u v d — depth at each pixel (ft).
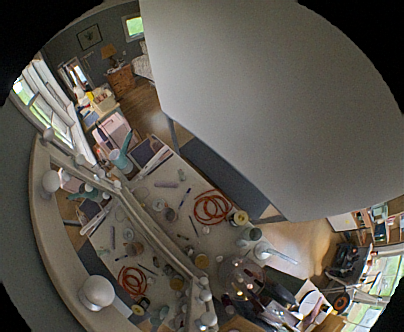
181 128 6.046
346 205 0.921
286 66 0.564
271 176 1.851
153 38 0.930
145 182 2.663
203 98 1.636
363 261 2.498
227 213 2.463
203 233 2.358
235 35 0.545
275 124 1.164
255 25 0.343
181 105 2.151
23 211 0.293
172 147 5.738
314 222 4.957
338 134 0.634
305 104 0.726
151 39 0.959
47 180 0.412
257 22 0.301
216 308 1.786
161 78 1.789
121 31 2.594
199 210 2.540
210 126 2.084
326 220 4.979
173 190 2.630
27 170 0.423
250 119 1.379
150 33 0.831
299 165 1.279
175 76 1.556
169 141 5.826
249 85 1.001
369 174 0.492
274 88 0.838
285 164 1.461
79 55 2.188
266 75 0.777
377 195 0.449
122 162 2.152
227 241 2.397
